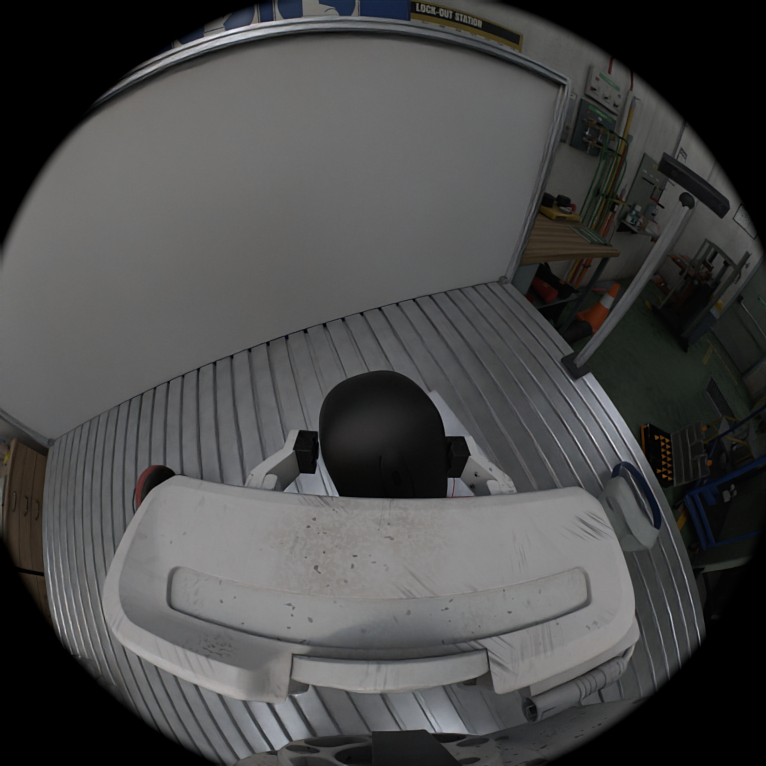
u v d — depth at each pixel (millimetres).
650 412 1410
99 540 294
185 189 240
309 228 383
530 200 457
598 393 474
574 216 988
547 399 475
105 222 200
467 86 227
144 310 348
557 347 548
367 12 123
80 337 295
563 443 419
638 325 1930
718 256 1471
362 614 60
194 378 500
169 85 107
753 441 710
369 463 116
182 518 74
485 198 433
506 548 76
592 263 1892
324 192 339
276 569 66
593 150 857
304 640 51
